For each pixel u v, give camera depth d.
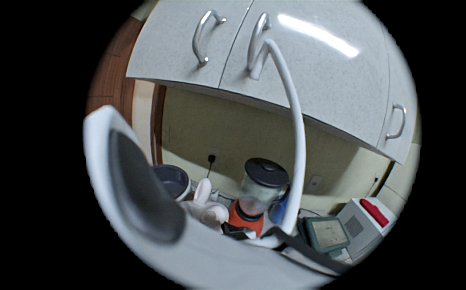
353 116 0.140
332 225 0.323
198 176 0.563
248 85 0.147
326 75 0.132
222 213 0.113
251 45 0.097
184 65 0.145
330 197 0.533
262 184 0.235
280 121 0.459
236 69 0.142
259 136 0.480
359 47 0.106
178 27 0.125
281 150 0.486
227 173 0.537
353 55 0.114
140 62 0.145
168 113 0.494
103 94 0.292
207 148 0.515
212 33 0.129
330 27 0.107
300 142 0.052
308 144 0.470
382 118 0.130
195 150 0.525
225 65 0.145
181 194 0.286
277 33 0.123
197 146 0.518
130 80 0.557
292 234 0.358
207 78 0.148
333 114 0.144
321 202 0.546
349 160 0.469
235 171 0.530
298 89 0.142
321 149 0.470
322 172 0.496
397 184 0.269
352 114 0.139
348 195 0.525
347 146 0.453
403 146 0.129
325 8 0.093
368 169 0.470
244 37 0.129
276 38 0.126
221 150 0.511
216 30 0.128
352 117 0.141
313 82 0.137
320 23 0.108
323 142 0.461
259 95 0.148
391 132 0.131
